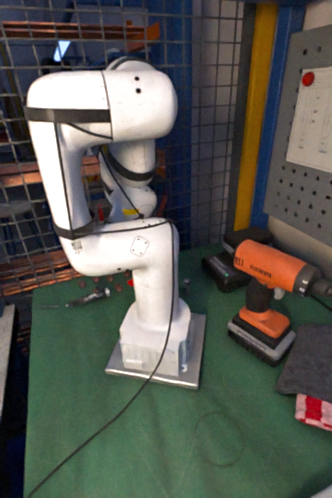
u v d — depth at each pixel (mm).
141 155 435
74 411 450
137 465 382
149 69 312
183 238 1052
